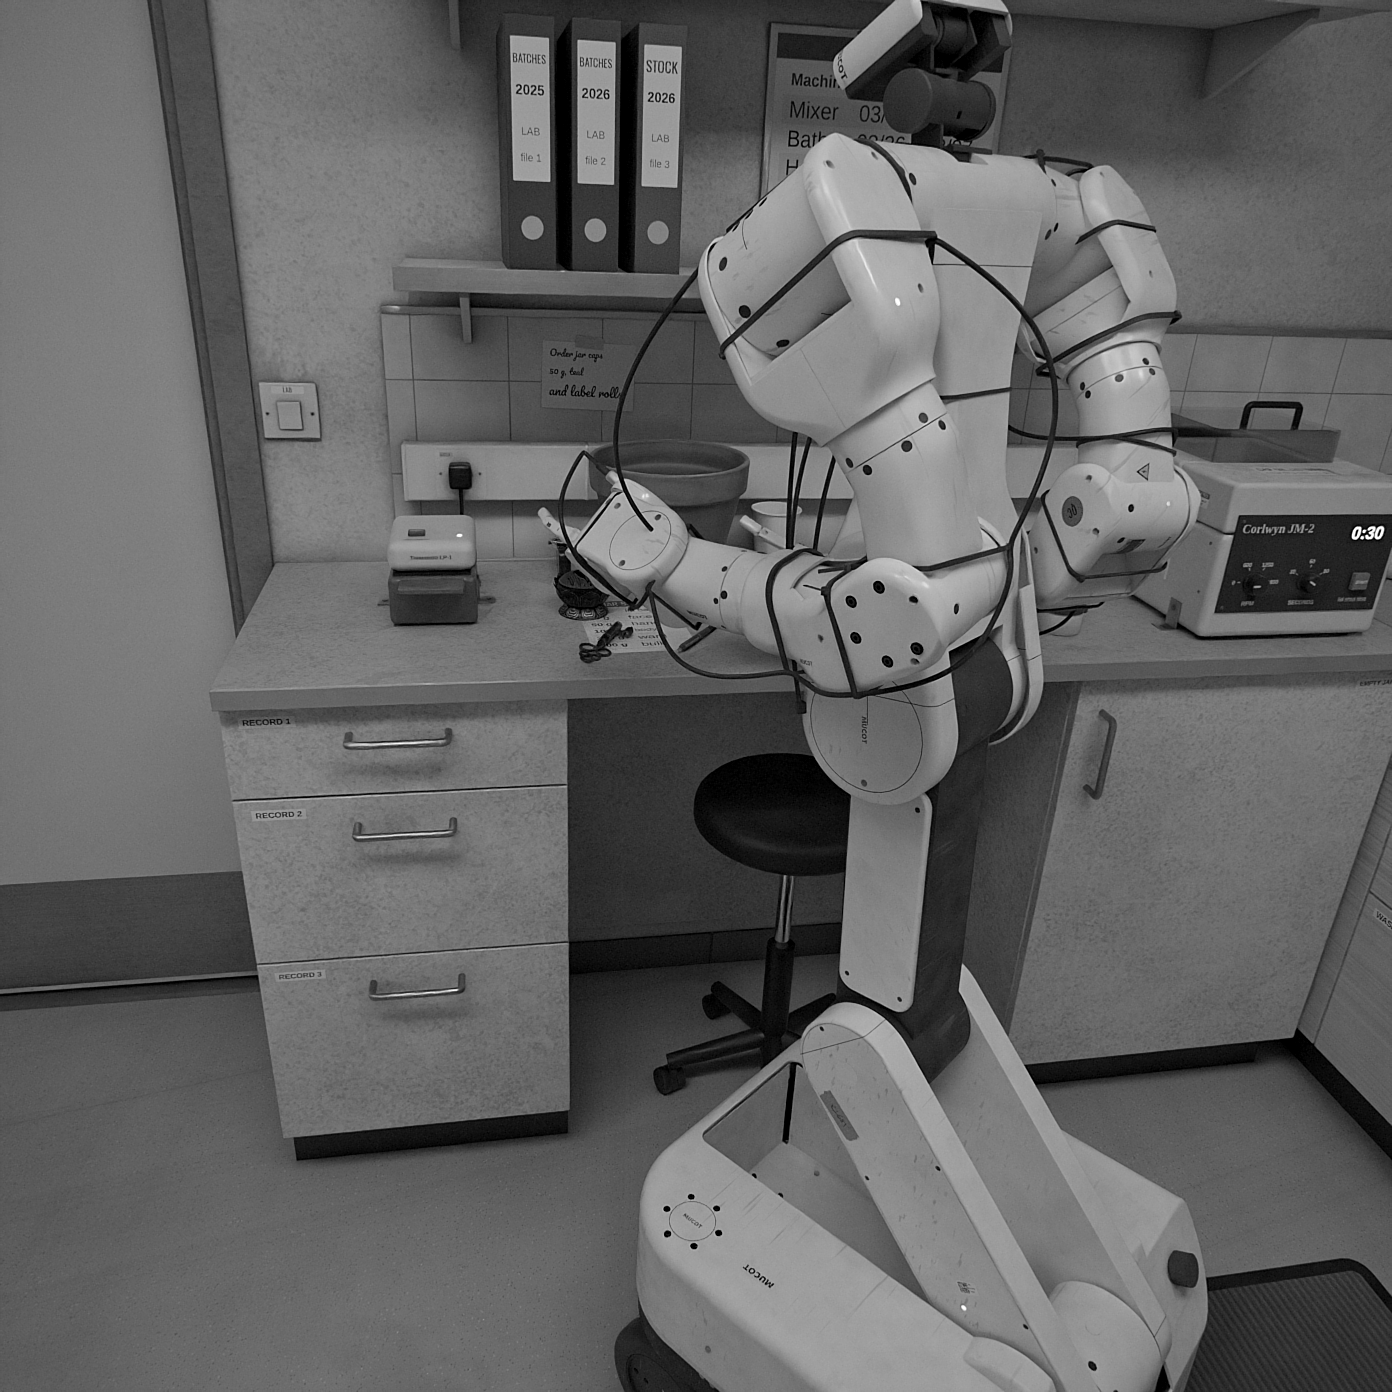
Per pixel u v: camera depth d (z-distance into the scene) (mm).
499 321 1734
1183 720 1682
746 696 2086
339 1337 1557
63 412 1744
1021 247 980
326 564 1840
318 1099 1700
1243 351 1970
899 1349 1175
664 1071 1989
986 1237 1148
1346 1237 1779
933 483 781
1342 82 1812
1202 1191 1852
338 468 1794
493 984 1666
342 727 1451
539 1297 1626
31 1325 1553
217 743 2019
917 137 932
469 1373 1518
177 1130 1880
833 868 1680
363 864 1542
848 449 790
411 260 1636
